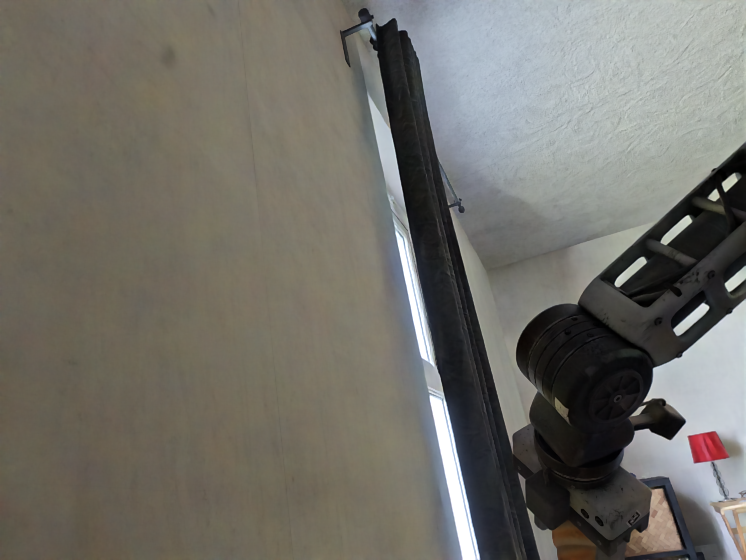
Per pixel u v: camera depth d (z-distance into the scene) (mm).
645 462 3532
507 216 3483
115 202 484
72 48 488
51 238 406
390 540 859
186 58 683
